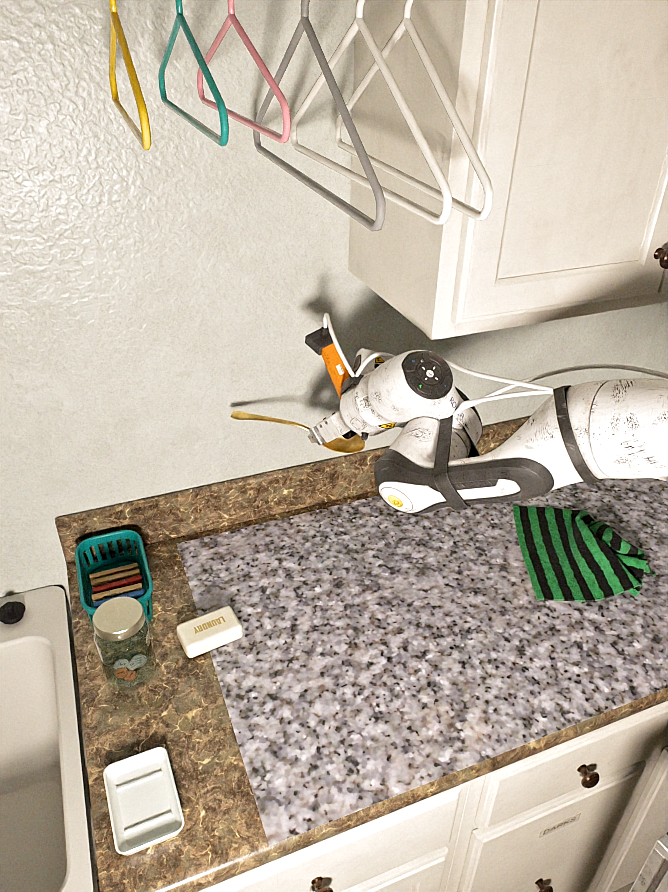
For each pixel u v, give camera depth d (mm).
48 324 1030
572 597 1196
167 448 1222
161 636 1114
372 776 920
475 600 1191
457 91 768
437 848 1037
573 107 818
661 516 1396
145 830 852
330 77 648
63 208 955
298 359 1228
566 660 1087
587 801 1171
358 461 1385
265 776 917
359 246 1108
